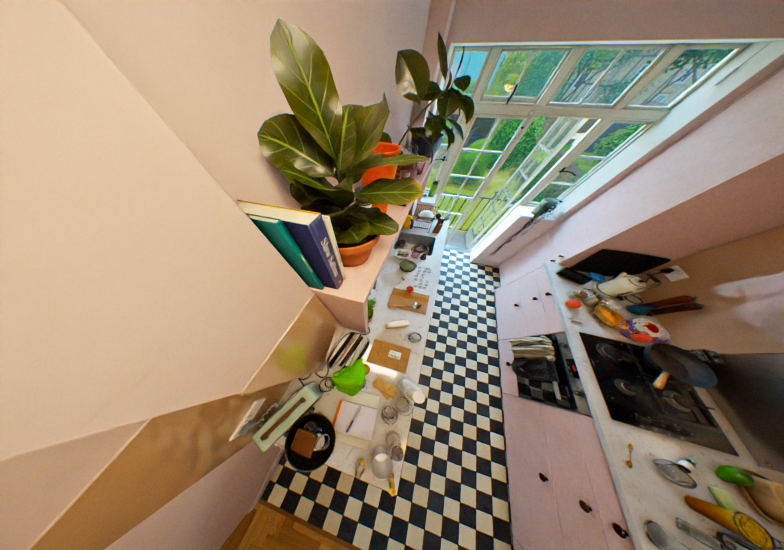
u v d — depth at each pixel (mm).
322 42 375
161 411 238
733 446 866
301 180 321
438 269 1609
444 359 1866
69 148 117
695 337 1112
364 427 894
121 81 126
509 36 969
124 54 173
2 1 88
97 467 308
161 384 225
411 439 1465
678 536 699
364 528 1182
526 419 1322
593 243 1406
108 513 347
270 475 1292
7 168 102
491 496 1273
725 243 1130
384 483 784
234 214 235
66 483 277
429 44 979
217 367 301
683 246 1216
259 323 364
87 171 126
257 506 1239
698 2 774
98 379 169
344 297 514
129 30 171
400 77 557
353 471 807
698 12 791
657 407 958
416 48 899
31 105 102
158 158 155
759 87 887
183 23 199
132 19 170
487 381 1736
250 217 278
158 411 234
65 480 275
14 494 233
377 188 361
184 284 209
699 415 937
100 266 146
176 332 220
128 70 178
